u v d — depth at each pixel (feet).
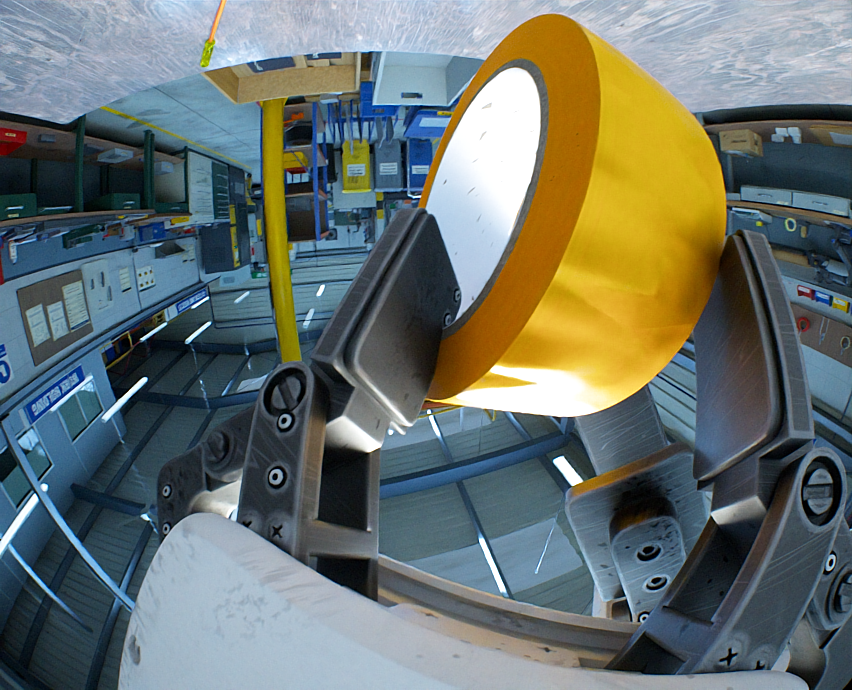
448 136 0.383
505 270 0.189
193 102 6.535
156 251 11.758
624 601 0.193
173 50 1.181
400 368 0.216
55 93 0.896
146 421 25.770
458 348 0.231
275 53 1.619
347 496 0.204
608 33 1.293
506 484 17.711
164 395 27.885
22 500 8.418
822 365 4.502
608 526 0.201
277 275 8.229
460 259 0.425
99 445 18.174
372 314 0.184
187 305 15.145
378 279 0.195
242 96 5.365
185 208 10.799
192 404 28.640
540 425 22.009
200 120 8.041
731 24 0.706
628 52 1.451
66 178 5.662
